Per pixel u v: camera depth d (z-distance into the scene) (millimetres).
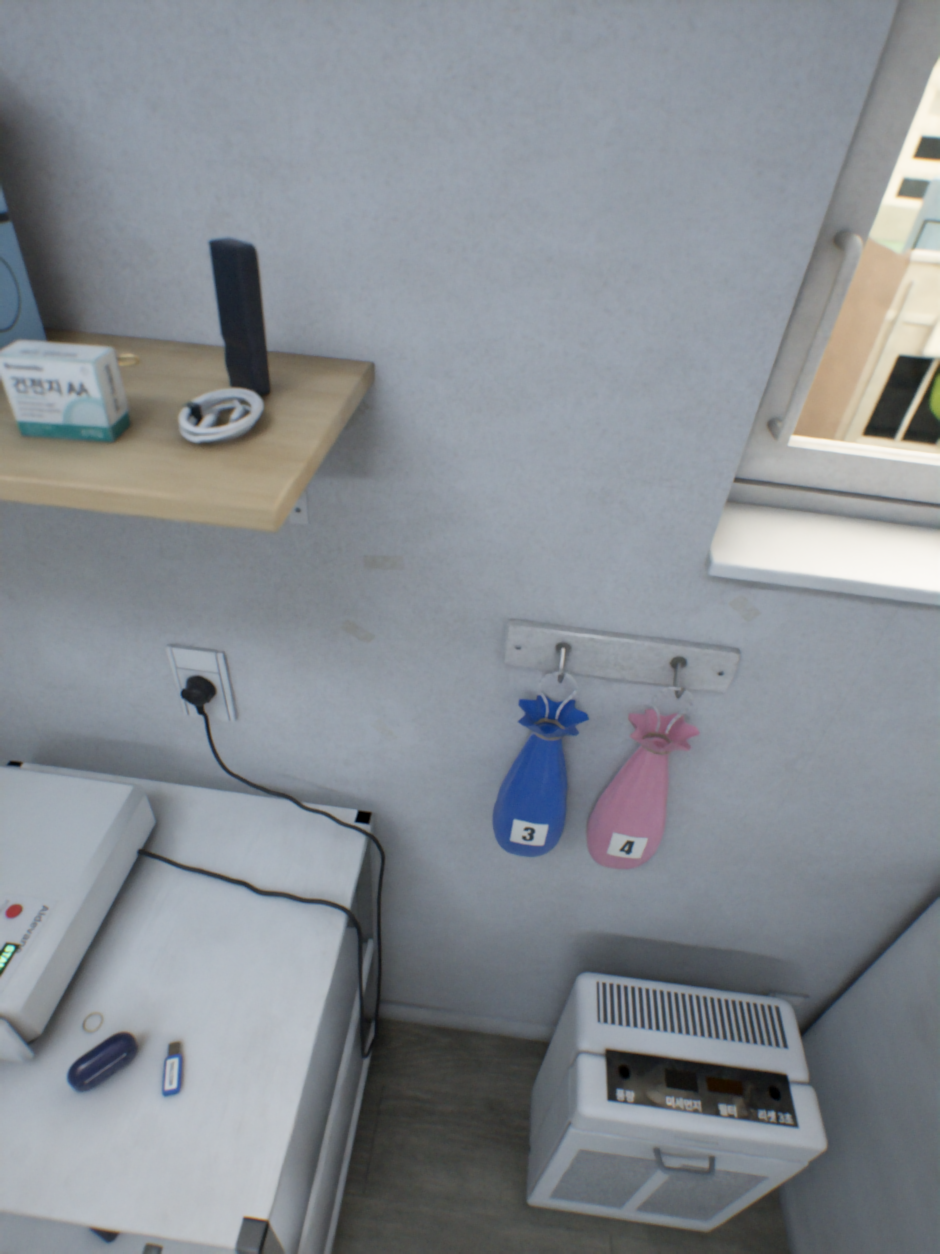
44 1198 624
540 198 518
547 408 622
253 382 511
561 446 643
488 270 554
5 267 509
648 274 543
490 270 554
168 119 510
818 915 1091
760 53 452
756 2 436
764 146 483
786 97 465
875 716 813
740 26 444
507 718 881
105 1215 619
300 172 523
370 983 1282
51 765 1054
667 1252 1238
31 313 542
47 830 804
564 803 891
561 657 777
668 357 582
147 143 521
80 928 756
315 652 843
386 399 632
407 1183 1286
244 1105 693
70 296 601
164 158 526
